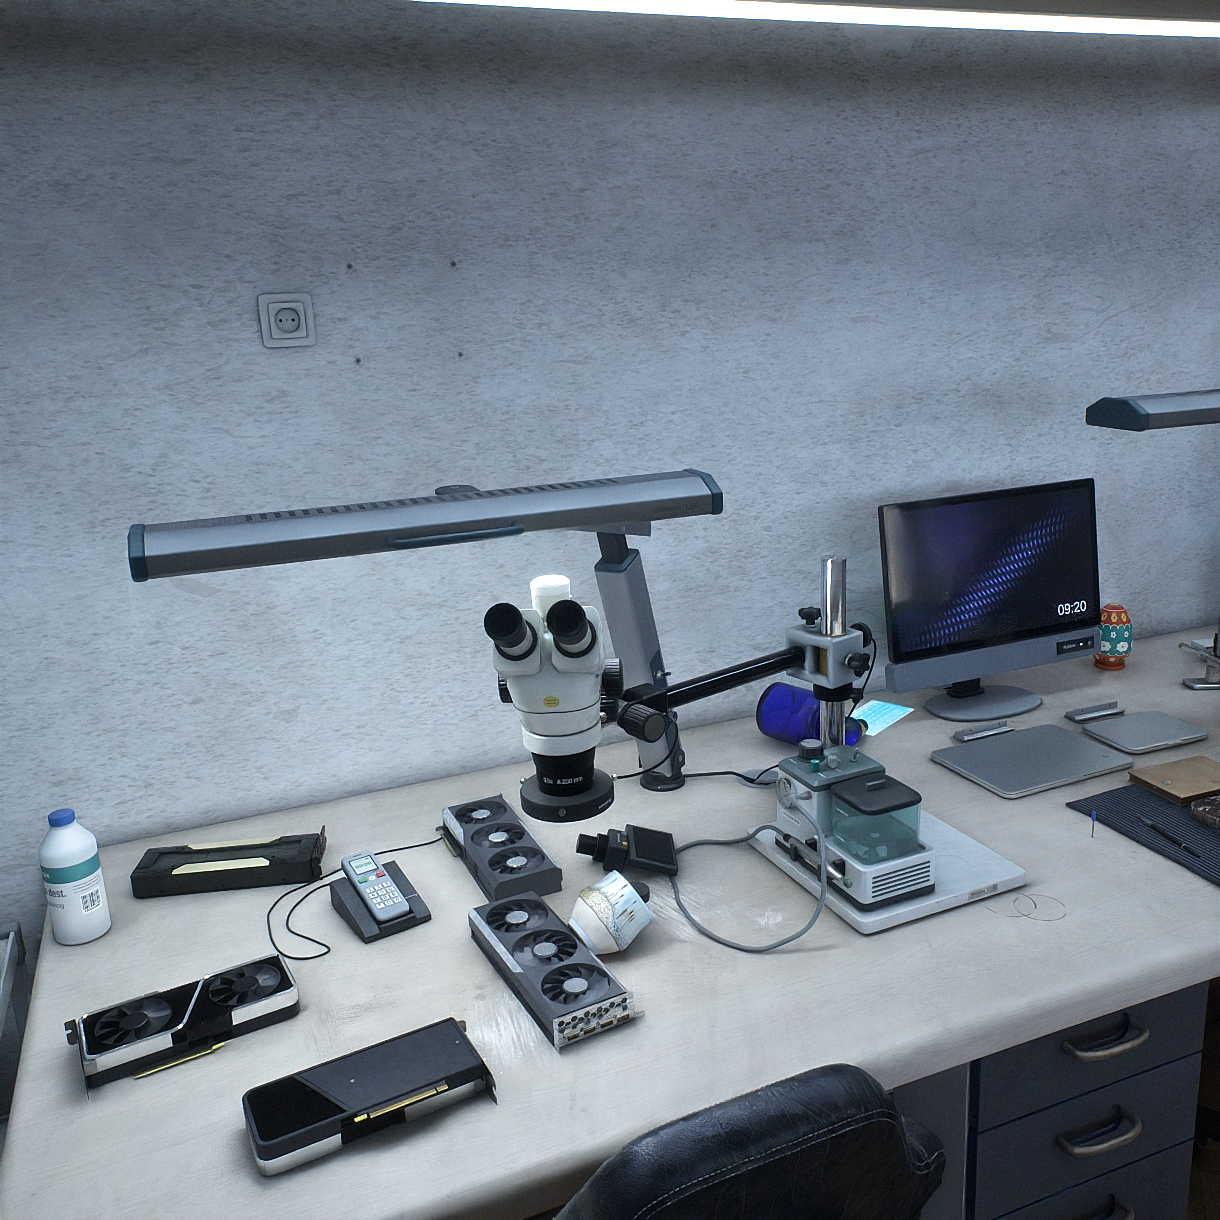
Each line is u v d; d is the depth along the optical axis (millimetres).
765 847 1702
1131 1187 1537
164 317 1709
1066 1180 1481
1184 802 1808
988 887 1564
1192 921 1497
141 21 1612
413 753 2030
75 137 1613
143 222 1670
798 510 2221
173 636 1823
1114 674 2432
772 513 2200
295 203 1742
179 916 1627
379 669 1968
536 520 1255
